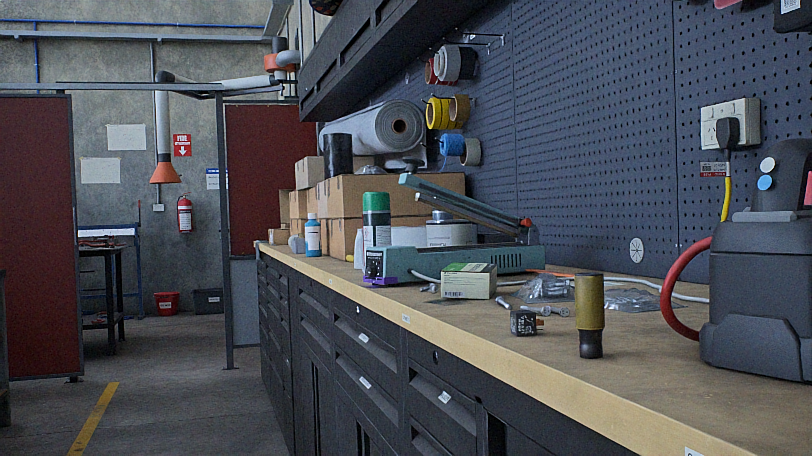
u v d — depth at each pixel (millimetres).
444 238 1822
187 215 8987
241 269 5573
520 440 857
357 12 3252
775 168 677
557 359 776
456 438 1084
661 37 1541
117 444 3768
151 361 5979
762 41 1266
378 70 3497
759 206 682
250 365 5674
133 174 8989
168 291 9110
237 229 5562
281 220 5259
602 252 1806
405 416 1363
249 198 5580
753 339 669
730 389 626
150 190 9040
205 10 9164
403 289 1542
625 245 1706
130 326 8041
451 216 2438
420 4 2413
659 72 1553
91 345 6873
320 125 5679
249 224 5583
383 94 3892
